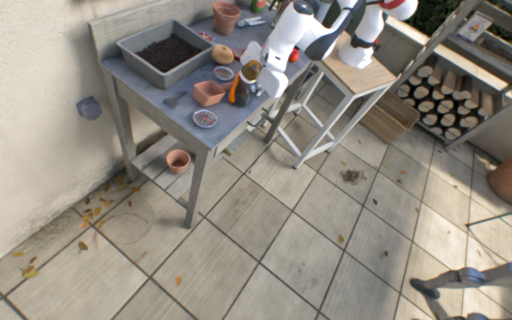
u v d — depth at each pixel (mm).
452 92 2396
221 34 1114
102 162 1342
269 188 1752
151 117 925
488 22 1930
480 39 2064
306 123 2211
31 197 1088
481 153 2689
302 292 1437
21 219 1119
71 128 1034
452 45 2317
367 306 1492
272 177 1808
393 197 2014
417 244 1830
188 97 868
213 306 1283
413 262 1738
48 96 869
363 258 1654
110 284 1219
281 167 1878
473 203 2229
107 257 1276
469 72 2366
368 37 1302
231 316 1281
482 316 1215
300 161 1806
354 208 1854
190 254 1387
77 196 1347
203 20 1143
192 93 884
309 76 2441
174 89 871
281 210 1684
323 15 1159
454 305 1645
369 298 1521
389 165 2205
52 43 774
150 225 1412
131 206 1441
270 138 1904
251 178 1757
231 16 1038
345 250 1652
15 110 807
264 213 1639
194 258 1381
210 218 1527
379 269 1642
